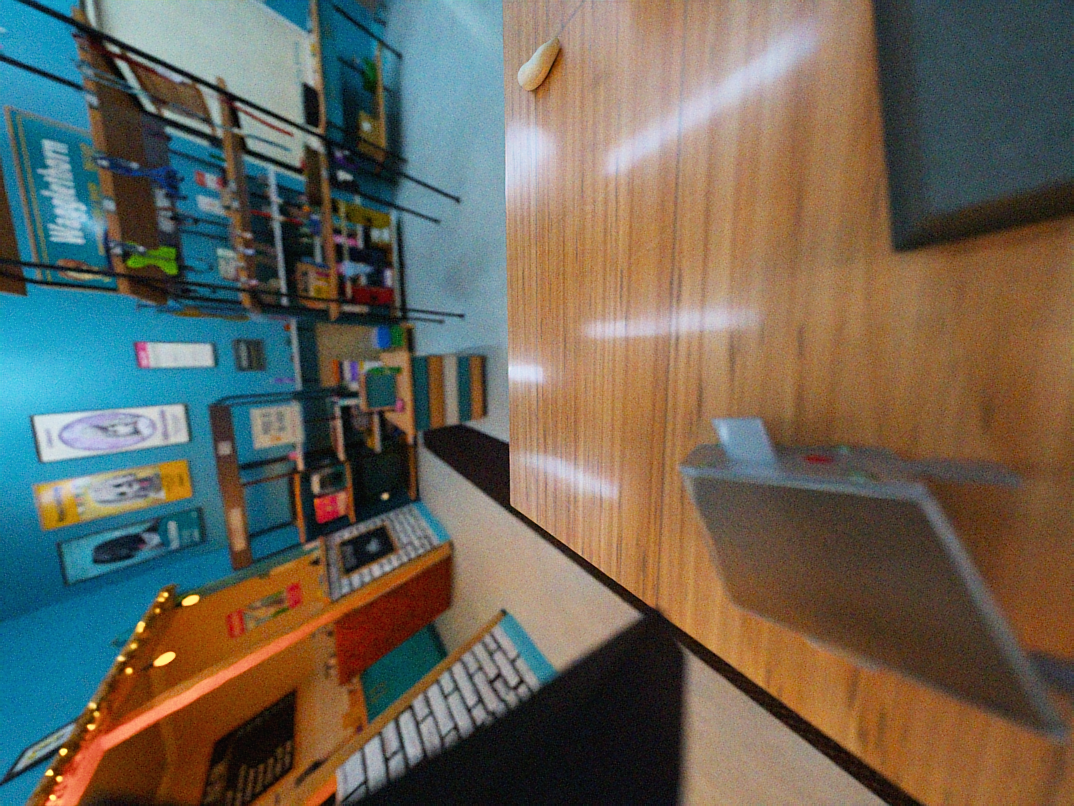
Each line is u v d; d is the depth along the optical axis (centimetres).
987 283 5.3
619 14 10.7
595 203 12.1
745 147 8.0
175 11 227.5
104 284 209.8
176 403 238.9
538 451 16.6
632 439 11.6
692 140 9.1
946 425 5.8
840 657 6.2
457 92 198.3
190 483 247.6
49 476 200.0
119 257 108.1
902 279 6.1
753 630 8.8
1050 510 5.0
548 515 16.3
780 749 79.9
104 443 214.7
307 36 284.5
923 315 5.9
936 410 5.9
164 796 229.5
